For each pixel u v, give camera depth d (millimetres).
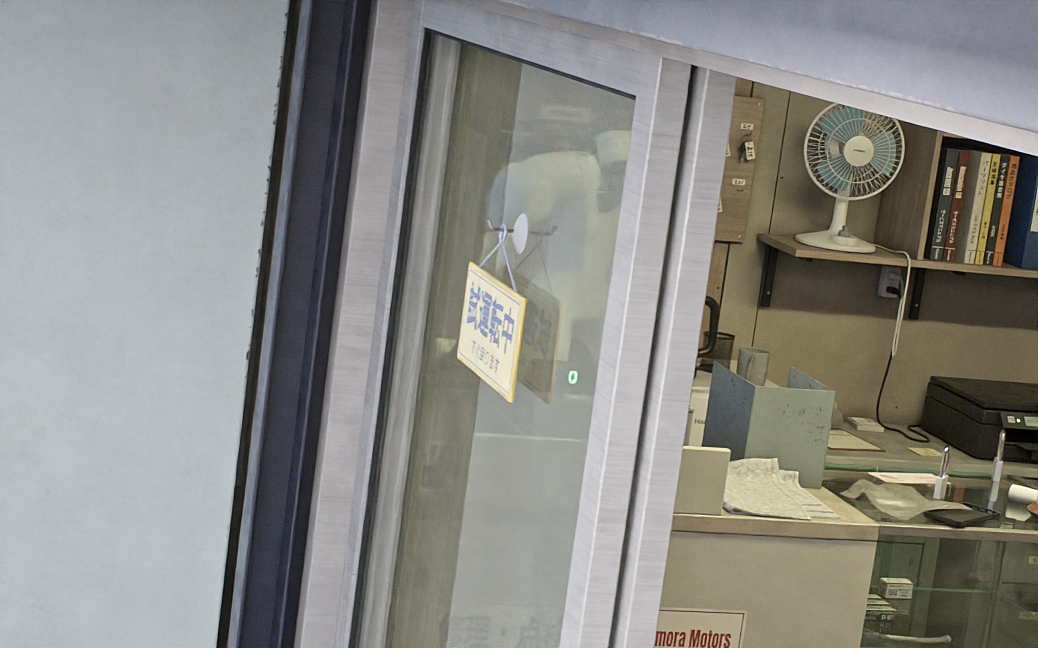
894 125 6165
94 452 3219
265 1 3163
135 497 3248
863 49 1500
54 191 3134
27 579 3228
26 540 3217
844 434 6094
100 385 3203
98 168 3144
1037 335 6430
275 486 3051
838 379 6286
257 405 3008
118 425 3221
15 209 3124
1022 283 6385
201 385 3243
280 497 3056
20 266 3141
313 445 3054
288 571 3021
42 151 3119
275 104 3195
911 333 6320
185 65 3149
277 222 2975
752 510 4256
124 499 3244
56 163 3127
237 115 3182
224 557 3302
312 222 2995
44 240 3143
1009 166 6027
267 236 3523
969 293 6346
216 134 3180
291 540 3014
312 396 3041
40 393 3182
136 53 3128
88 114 3126
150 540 3266
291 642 3099
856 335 6275
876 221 6225
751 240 6132
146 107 3146
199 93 3162
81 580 3250
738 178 6072
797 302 6207
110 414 3215
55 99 3110
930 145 5953
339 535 3026
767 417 4479
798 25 1605
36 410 3185
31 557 3223
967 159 5989
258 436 2984
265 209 3221
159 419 3235
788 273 6184
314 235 2999
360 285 2968
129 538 3257
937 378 6258
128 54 3125
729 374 4589
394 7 2910
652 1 1899
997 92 1322
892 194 6144
